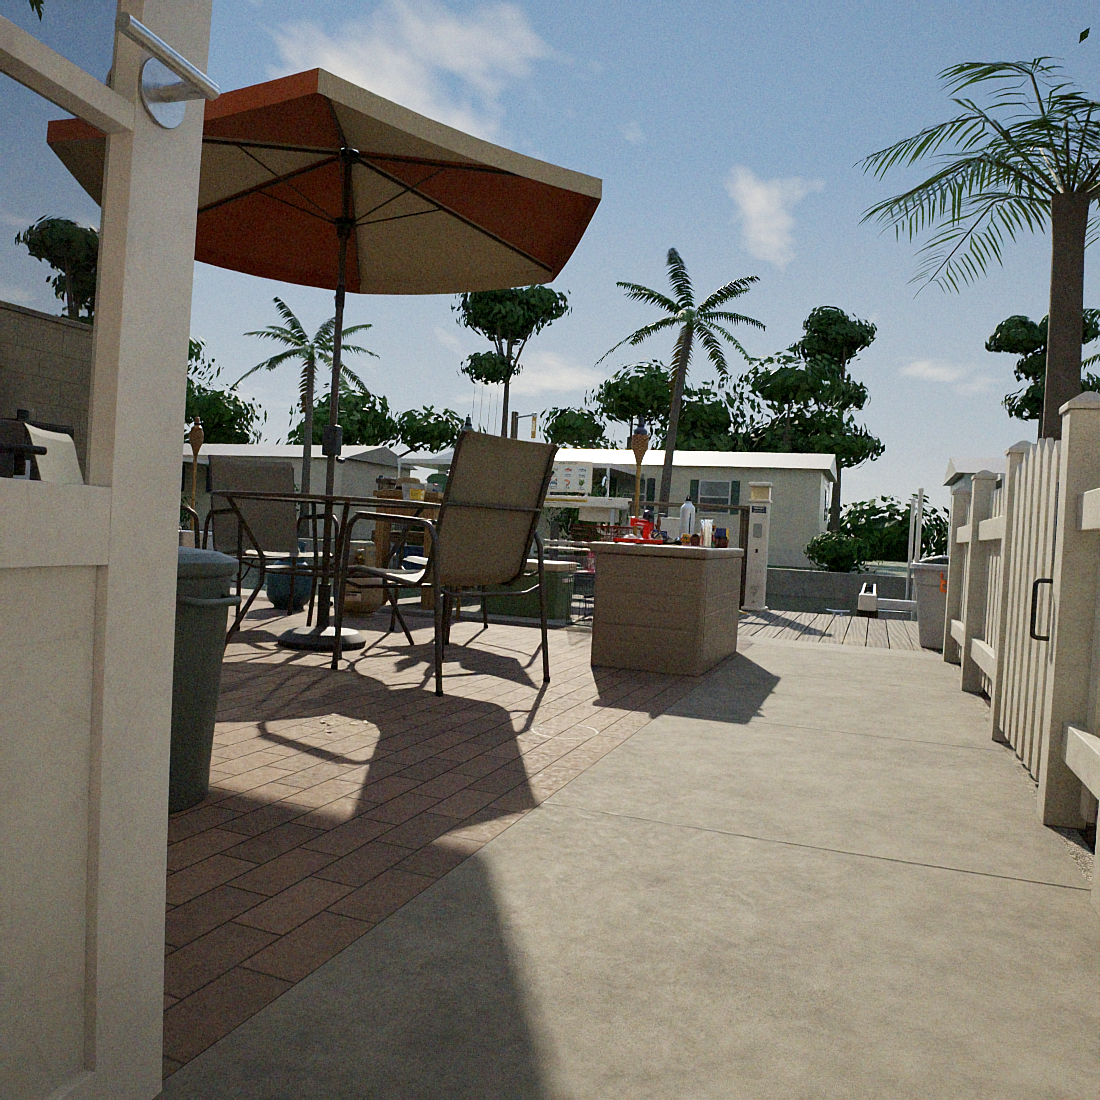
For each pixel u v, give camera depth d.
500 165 3.406
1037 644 2.222
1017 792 2.215
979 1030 1.080
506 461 3.337
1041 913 1.454
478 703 3.034
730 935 1.330
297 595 5.785
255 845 1.592
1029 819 1.987
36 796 0.712
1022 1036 1.068
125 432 0.775
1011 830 1.901
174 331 0.830
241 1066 0.936
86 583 0.756
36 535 0.685
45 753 0.720
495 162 3.390
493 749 2.406
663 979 1.185
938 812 2.016
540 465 3.496
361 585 3.613
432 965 1.190
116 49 0.764
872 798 2.110
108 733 0.774
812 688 3.729
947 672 4.441
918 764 2.471
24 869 0.702
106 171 0.766
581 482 8.785
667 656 3.926
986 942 1.336
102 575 0.767
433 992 1.119
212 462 5.115
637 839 1.744
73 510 0.722
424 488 4.396
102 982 0.778
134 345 0.779
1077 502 1.929
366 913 1.340
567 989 1.145
